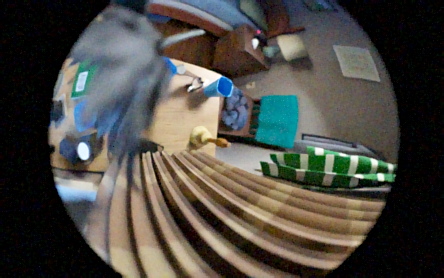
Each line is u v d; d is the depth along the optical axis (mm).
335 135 537
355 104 369
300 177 275
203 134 366
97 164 164
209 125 438
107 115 52
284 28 656
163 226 54
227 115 808
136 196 78
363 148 219
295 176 289
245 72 1112
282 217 79
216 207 93
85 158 92
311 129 703
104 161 185
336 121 527
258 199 110
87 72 83
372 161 92
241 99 864
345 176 151
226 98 781
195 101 385
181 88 341
